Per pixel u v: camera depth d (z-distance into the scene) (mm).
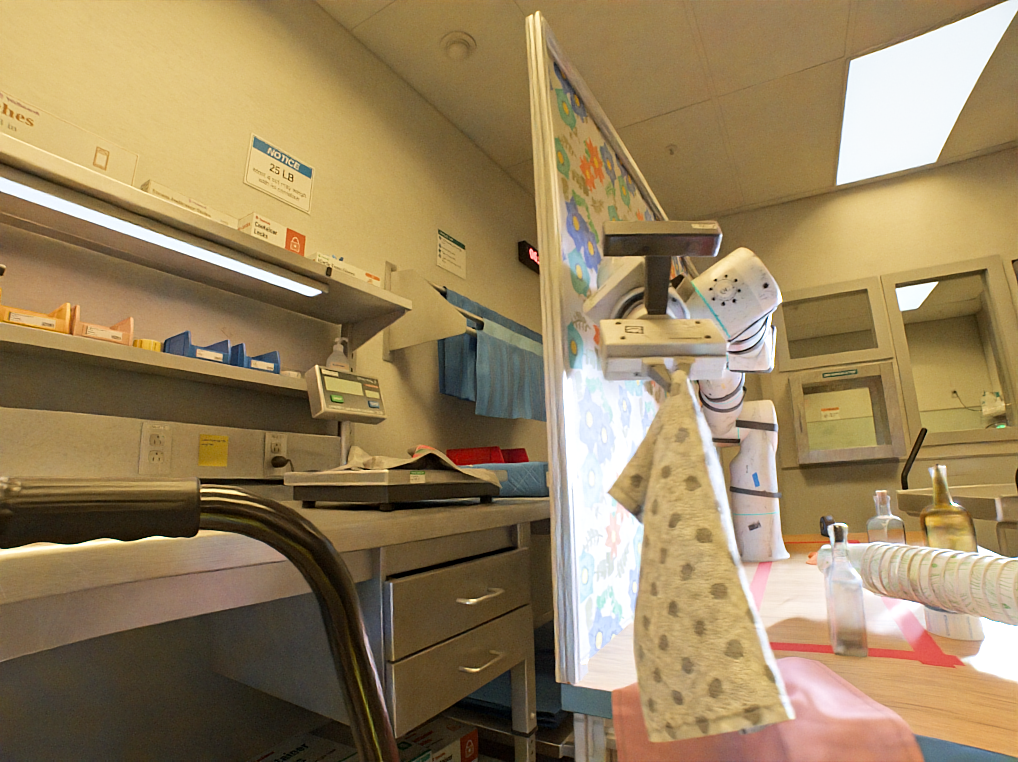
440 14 1831
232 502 260
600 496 730
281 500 1364
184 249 996
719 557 373
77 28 1060
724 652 338
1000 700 432
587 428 717
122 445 985
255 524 266
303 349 1554
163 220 920
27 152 719
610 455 787
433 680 781
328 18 1784
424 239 2173
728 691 325
